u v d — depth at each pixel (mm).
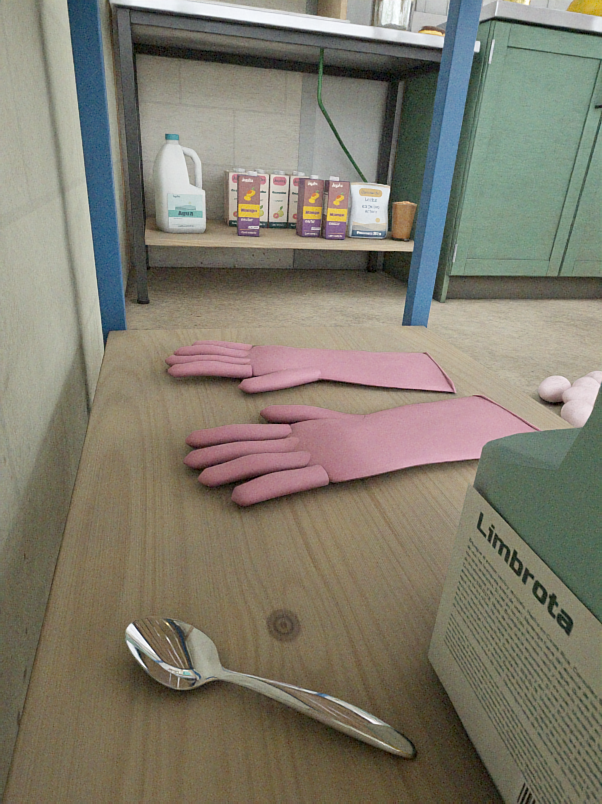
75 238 752
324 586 325
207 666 266
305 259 2327
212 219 2165
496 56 1590
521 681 193
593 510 157
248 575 329
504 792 207
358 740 240
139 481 413
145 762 226
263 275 2170
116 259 702
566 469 167
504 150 1728
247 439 458
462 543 227
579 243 1947
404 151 2145
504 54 1594
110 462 435
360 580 332
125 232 1969
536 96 1679
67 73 764
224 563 337
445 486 435
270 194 1951
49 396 527
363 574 337
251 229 1763
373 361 652
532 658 186
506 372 1318
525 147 1742
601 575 155
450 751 238
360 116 2138
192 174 2074
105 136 639
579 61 1665
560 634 172
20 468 410
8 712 350
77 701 248
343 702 245
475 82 1654
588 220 1921
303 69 1964
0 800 326
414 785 224
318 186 1778
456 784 226
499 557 202
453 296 2006
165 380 594
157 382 587
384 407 566
